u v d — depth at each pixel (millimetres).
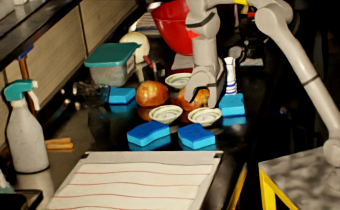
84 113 2590
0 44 1764
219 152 2203
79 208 2021
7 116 2348
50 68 2631
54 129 2506
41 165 2253
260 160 2783
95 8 3012
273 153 2762
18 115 2208
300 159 2237
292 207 2071
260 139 2753
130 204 2008
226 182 2065
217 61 2295
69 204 2047
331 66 5233
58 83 2688
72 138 2429
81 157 2281
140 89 2574
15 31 1838
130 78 2819
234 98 2473
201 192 2019
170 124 2430
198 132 2289
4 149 2275
